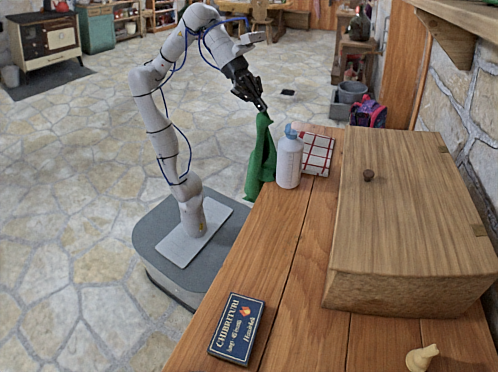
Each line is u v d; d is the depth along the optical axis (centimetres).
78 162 121.1
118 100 214.9
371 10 334.7
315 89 278.8
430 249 22.2
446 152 44.3
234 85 59.6
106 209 92.8
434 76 82.6
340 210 33.0
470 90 53.5
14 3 229.6
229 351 15.6
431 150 46.0
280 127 200.8
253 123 205.4
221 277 29.9
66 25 252.4
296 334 19.4
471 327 14.5
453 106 61.8
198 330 19.0
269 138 61.7
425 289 18.5
